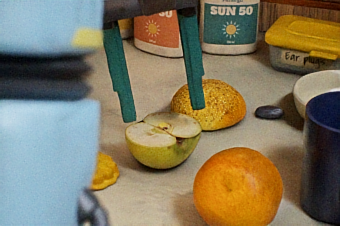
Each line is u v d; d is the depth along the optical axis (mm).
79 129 221
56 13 206
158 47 1008
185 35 707
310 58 954
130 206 730
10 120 193
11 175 193
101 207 234
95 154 241
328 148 678
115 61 712
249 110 895
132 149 762
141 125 785
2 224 193
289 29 976
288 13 1072
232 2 990
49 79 217
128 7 673
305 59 957
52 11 205
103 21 678
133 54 1018
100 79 955
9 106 195
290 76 973
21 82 208
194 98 744
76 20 217
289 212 726
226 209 658
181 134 772
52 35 206
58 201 208
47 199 201
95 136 238
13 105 197
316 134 684
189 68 726
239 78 965
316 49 943
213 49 1017
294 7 1066
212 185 663
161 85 944
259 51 1035
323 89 902
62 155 209
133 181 766
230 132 851
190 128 782
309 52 948
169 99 914
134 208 727
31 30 200
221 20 1000
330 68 950
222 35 1008
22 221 195
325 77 900
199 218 716
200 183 673
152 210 725
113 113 882
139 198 741
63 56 223
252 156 670
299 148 825
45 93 212
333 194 693
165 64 994
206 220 677
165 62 1000
